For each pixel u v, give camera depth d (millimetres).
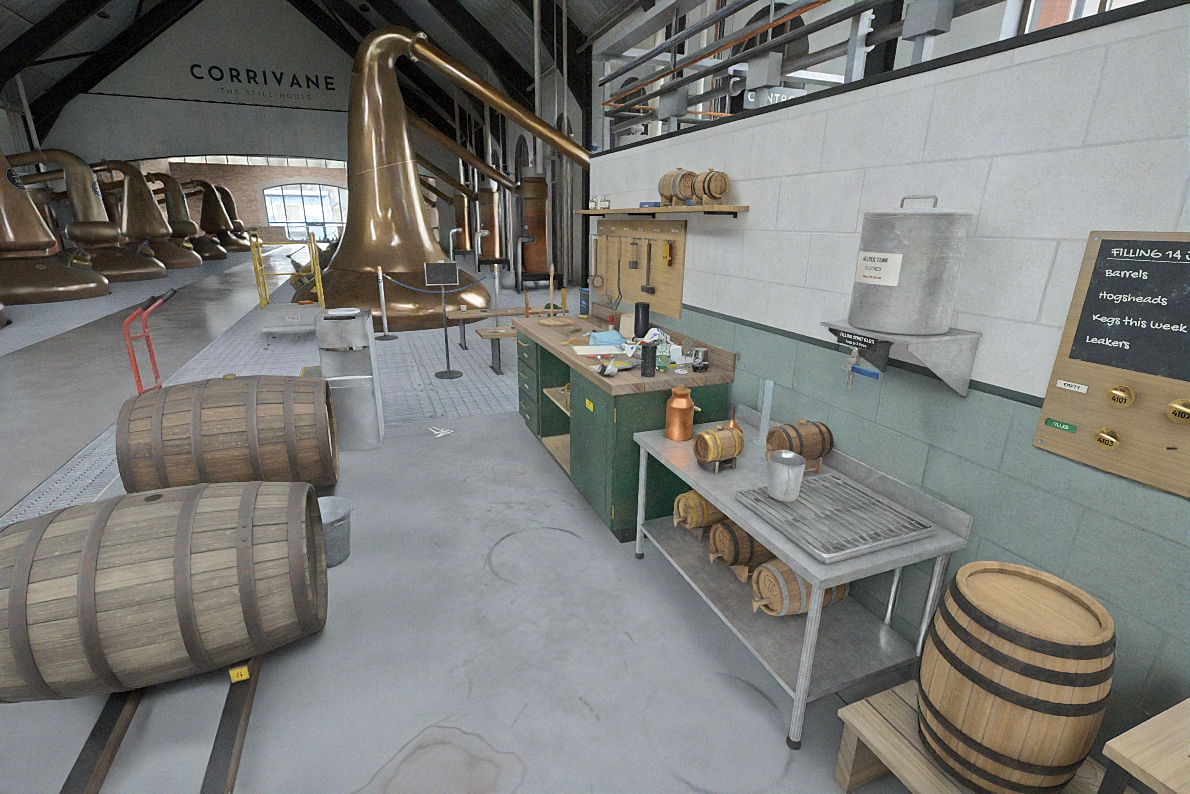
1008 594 1384
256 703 1923
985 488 1707
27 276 10532
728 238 2777
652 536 2606
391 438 4253
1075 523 1491
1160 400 1287
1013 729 1260
